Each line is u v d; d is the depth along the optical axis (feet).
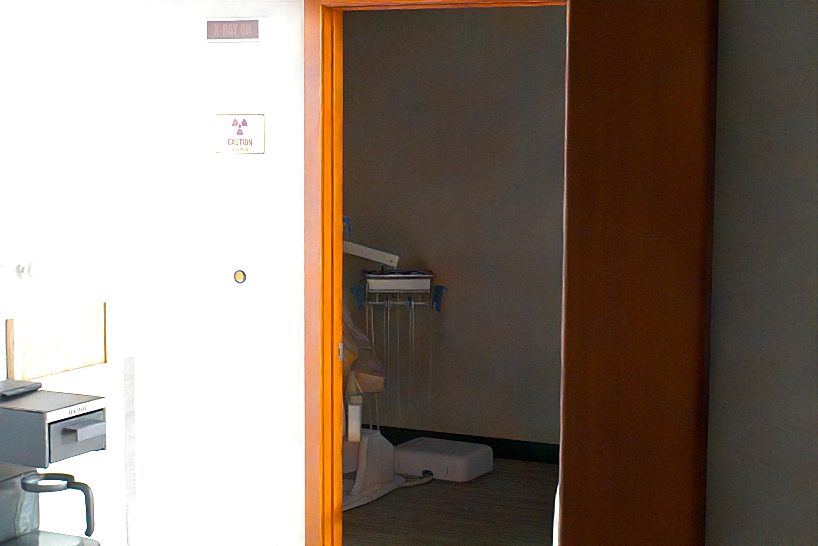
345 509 22.879
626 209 2.364
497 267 26.224
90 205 9.876
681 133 2.315
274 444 17.037
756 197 2.333
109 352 11.681
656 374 2.366
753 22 2.311
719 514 2.403
